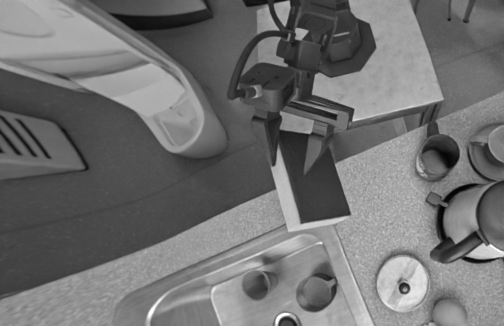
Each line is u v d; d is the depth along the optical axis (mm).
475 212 434
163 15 1799
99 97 1743
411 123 1664
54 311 614
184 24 1862
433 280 611
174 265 623
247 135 1666
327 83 742
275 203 654
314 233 635
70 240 1548
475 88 1706
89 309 611
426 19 1825
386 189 657
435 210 644
